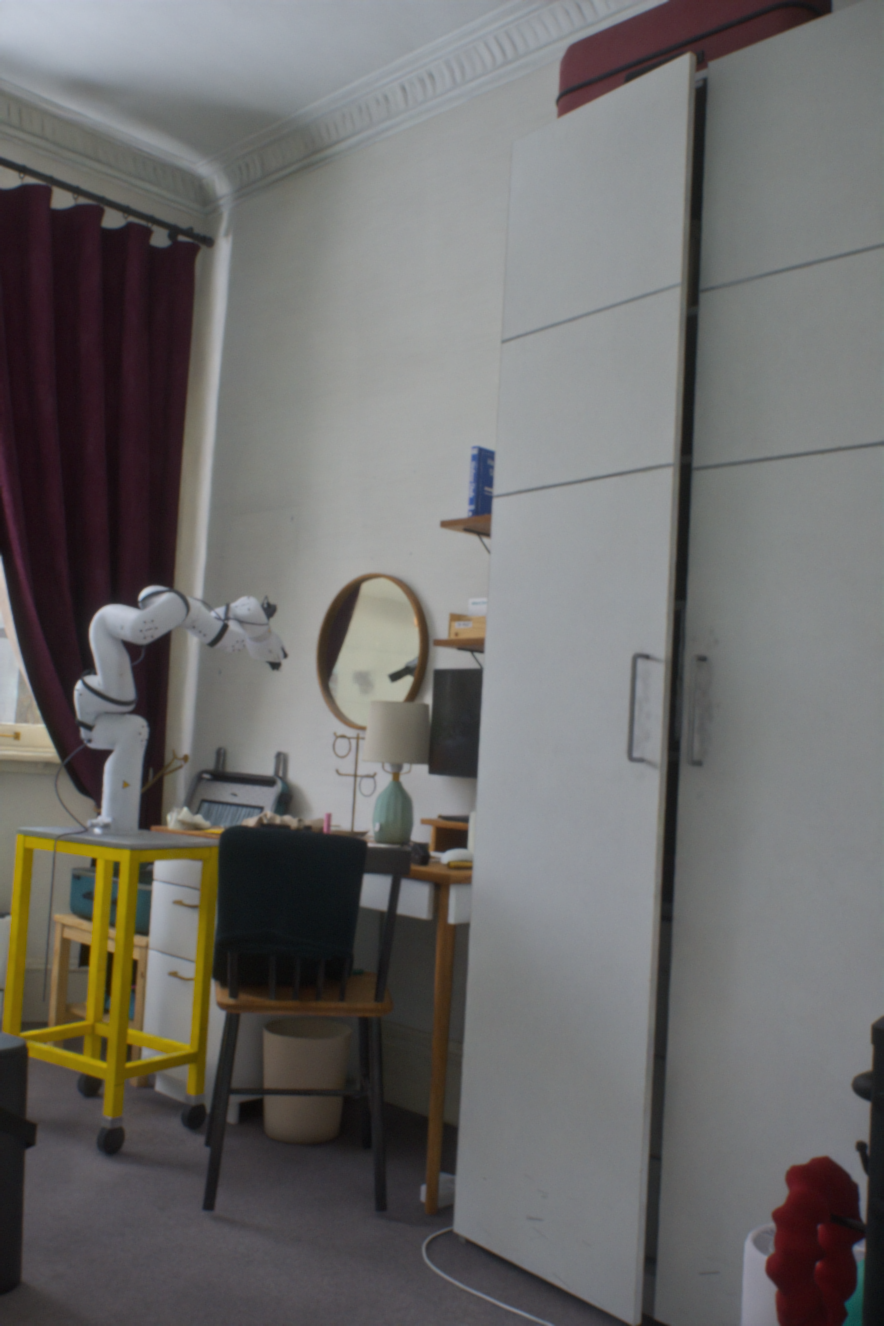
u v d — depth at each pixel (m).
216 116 4.066
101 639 3.130
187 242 4.355
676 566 2.692
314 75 3.780
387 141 3.918
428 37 3.541
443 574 3.567
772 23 2.357
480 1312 2.222
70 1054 3.053
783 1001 2.060
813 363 2.124
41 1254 2.357
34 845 3.182
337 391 3.985
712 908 2.171
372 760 3.347
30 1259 2.332
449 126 3.717
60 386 4.134
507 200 3.516
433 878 2.703
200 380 4.561
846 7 2.136
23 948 3.205
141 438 4.236
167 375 4.368
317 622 3.954
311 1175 2.880
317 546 3.988
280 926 2.561
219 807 4.108
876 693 1.992
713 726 2.203
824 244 2.128
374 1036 2.724
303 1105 3.093
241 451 4.335
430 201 3.748
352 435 3.912
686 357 2.621
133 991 3.909
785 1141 2.035
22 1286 2.217
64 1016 3.886
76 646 4.018
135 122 4.134
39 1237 2.436
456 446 3.575
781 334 2.173
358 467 3.878
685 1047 2.185
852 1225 0.507
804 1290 0.498
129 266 4.203
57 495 3.976
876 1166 0.446
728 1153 2.106
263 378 4.280
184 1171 2.857
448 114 3.725
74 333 4.115
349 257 4.002
